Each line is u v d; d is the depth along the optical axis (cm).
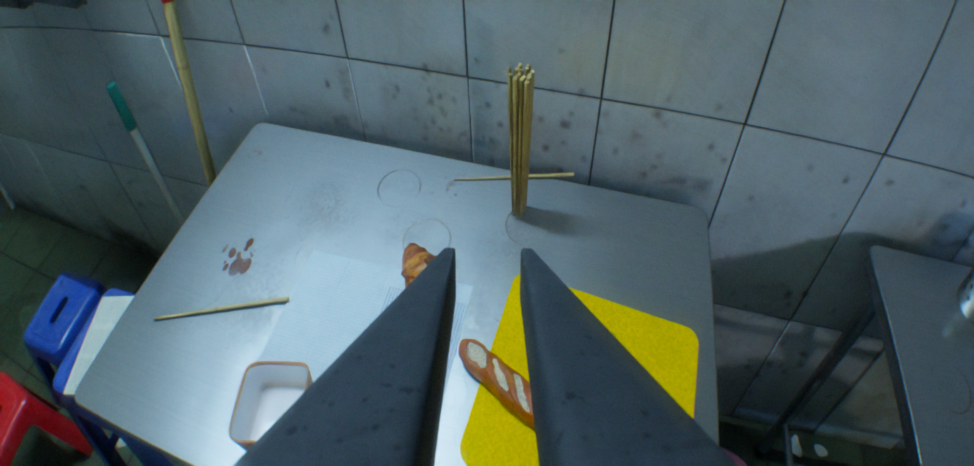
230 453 62.2
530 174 92.2
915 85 66.0
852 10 63.0
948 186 73.6
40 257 168.2
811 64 69.4
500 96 88.0
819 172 79.9
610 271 79.3
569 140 90.0
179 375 68.8
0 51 120.7
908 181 75.6
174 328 73.5
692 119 80.8
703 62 74.3
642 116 83.0
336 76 95.2
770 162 81.5
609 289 77.2
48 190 164.0
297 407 8.6
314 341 72.3
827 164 78.5
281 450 7.5
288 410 8.5
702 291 76.7
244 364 70.0
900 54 64.2
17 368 139.3
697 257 80.7
